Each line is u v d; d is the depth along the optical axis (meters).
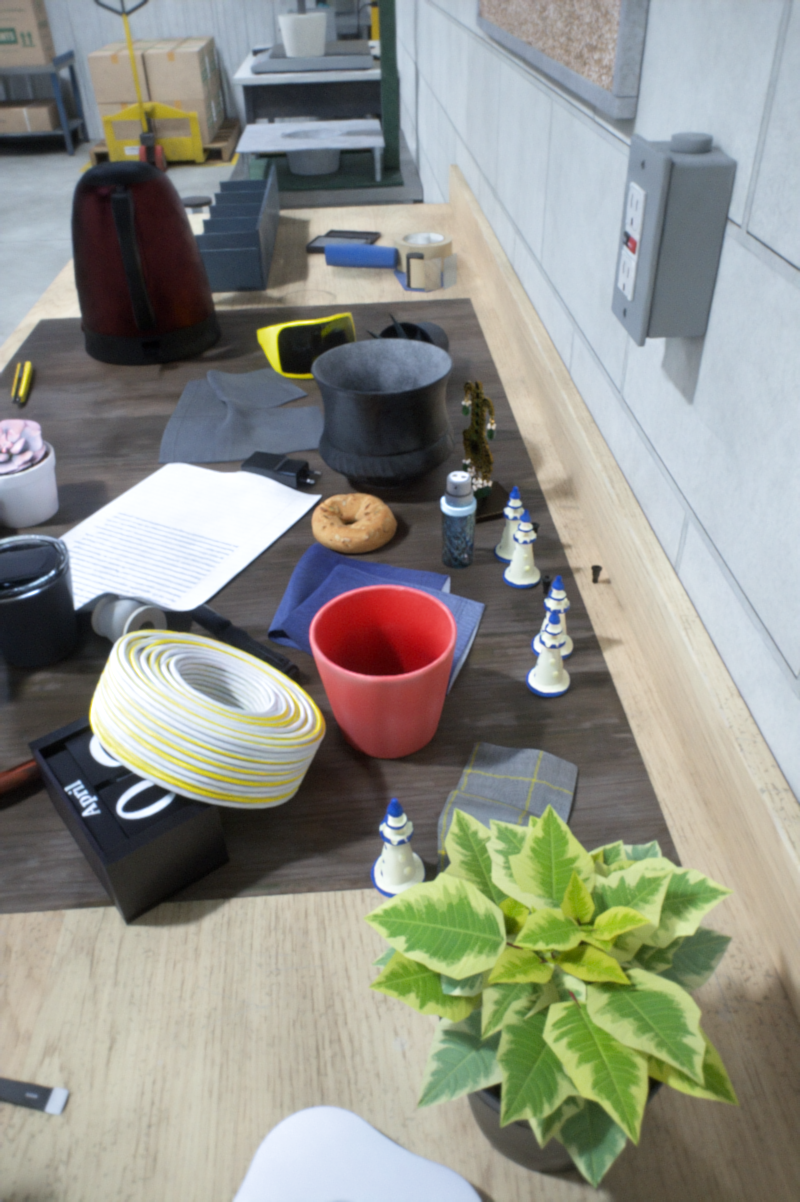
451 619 0.645
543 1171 0.442
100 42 7.240
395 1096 0.476
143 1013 0.516
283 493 0.983
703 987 0.519
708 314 0.620
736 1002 0.512
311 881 0.584
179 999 0.522
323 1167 0.429
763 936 0.540
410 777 0.653
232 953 0.545
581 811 0.623
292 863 0.595
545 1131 0.344
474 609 0.804
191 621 0.808
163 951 0.547
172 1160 0.454
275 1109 0.472
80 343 1.372
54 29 7.168
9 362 1.318
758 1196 0.434
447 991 0.377
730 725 0.577
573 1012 0.351
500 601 0.819
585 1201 0.434
